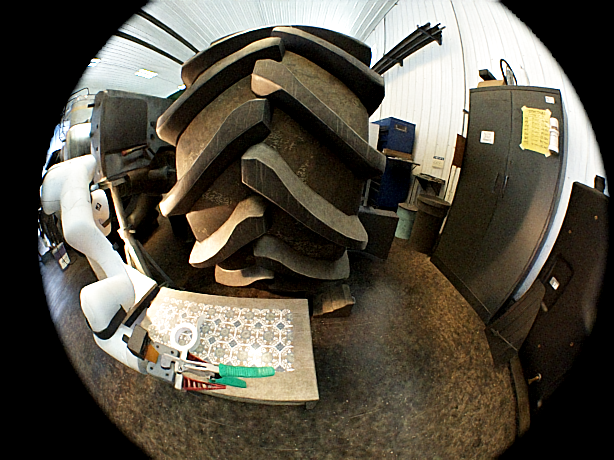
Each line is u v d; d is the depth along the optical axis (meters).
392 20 1.617
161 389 0.290
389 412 0.426
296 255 0.551
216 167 0.333
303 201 0.391
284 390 0.246
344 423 0.397
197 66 0.262
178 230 1.528
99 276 0.198
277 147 0.366
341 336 0.844
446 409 0.352
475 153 0.933
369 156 0.373
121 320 0.108
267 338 0.362
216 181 0.375
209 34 1.997
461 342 0.709
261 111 0.283
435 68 1.371
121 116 0.242
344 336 0.845
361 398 0.512
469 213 1.081
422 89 1.800
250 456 0.183
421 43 1.225
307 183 0.421
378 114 3.442
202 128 0.317
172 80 3.904
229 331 0.354
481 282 0.914
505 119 0.545
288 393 0.241
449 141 1.606
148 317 0.286
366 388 0.559
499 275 0.752
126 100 0.225
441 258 1.417
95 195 0.165
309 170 0.407
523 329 0.400
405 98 2.307
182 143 0.328
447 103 1.440
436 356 0.667
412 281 1.297
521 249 0.584
